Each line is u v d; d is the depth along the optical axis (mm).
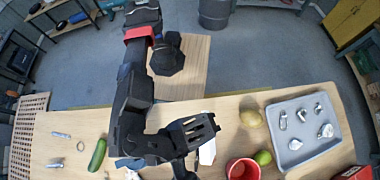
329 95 493
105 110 516
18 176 476
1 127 981
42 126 488
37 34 1893
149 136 158
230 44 1666
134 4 297
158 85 677
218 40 1697
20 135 593
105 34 1866
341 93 1327
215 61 1573
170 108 511
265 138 449
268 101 503
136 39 254
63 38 1956
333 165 370
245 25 1803
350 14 1177
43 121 499
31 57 1573
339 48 1545
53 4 1232
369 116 1144
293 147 405
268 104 498
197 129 220
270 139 446
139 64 209
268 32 1748
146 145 149
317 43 1673
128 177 379
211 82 1473
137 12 294
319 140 417
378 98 1046
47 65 1732
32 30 1757
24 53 1433
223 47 1650
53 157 431
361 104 1231
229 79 1478
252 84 1444
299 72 1480
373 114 976
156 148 156
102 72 1591
